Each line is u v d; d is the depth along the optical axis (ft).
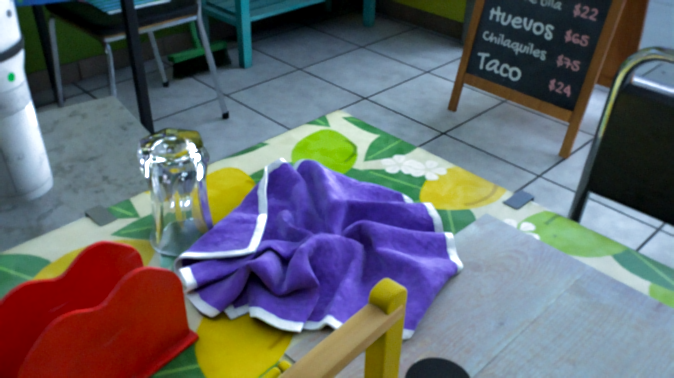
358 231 1.997
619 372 1.633
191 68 8.954
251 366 1.635
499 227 2.131
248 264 1.784
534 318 1.785
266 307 1.752
